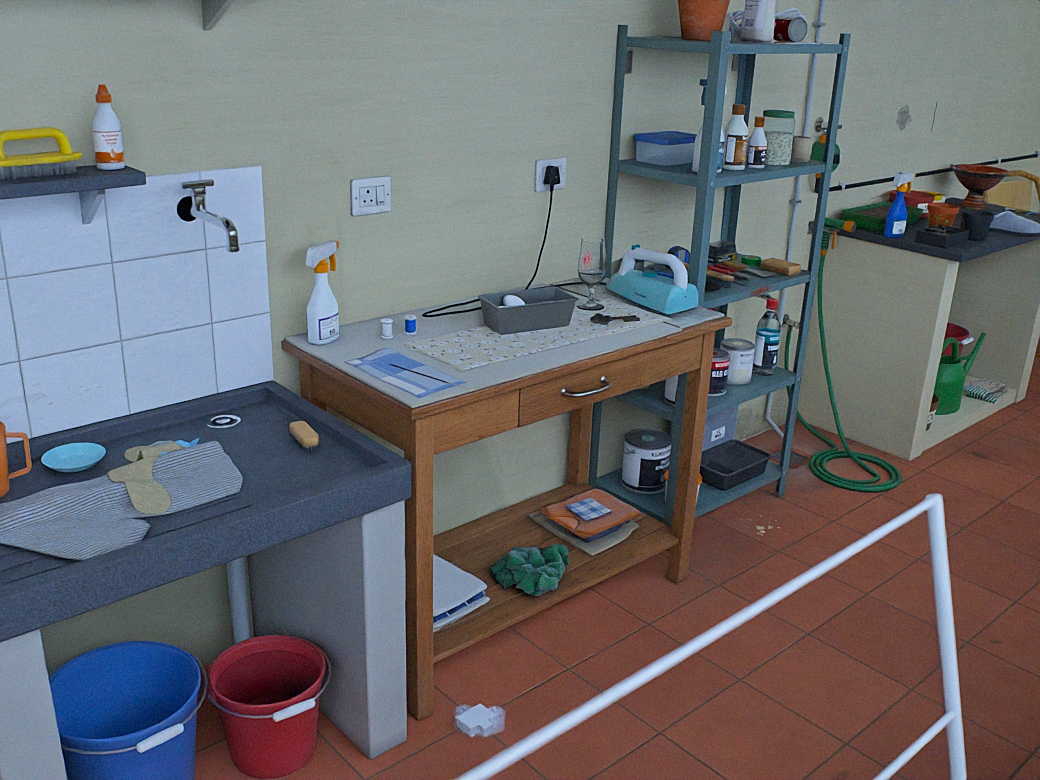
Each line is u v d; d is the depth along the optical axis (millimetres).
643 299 2577
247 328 2211
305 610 2210
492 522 2834
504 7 2425
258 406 2227
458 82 2401
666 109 2929
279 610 2321
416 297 2514
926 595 2813
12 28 1725
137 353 2056
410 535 2095
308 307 2207
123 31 1852
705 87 2588
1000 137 4502
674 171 2693
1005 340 4213
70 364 1968
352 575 1998
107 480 1812
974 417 3984
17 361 1896
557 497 2989
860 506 3308
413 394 1979
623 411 3224
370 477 1856
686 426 2669
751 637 2601
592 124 2745
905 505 3325
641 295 2583
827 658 2526
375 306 2437
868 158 3777
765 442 3769
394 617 2050
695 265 2677
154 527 1714
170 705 2053
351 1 2147
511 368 2138
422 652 2196
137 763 1811
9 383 1899
